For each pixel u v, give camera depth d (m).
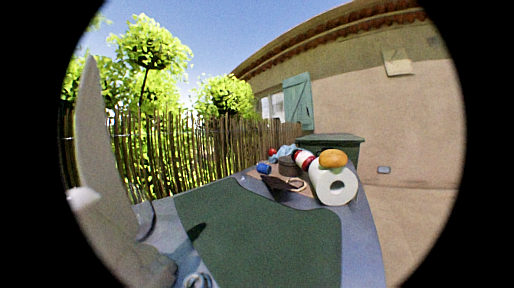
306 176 0.377
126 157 0.191
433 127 0.532
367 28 0.906
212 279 0.070
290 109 1.977
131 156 0.204
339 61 1.361
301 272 0.066
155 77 0.594
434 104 0.497
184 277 0.063
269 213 0.196
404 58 0.680
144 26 0.274
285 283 0.059
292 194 0.274
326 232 0.109
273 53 2.076
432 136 0.546
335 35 1.260
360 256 0.075
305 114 1.778
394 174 0.915
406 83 0.746
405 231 0.334
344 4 0.796
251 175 0.424
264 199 0.250
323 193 0.206
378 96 1.051
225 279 0.067
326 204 0.204
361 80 1.185
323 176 0.206
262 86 2.573
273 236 0.138
